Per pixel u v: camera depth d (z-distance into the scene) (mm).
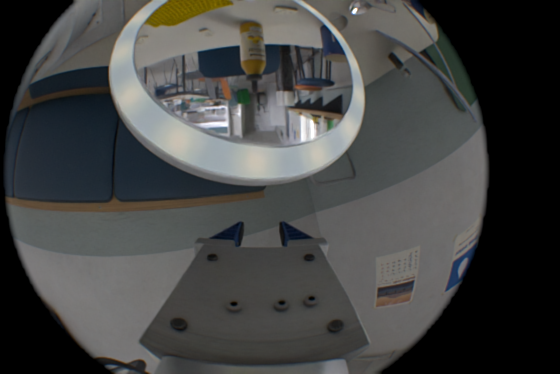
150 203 509
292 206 905
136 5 96
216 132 60
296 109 69
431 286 215
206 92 59
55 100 266
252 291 60
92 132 396
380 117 645
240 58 62
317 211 997
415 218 475
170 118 56
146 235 470
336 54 79
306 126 70
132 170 469
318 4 151
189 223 576
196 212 607
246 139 63
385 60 265
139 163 490
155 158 529
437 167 373
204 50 58
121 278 350
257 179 65
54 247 203
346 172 841
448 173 304
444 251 236
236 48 61
